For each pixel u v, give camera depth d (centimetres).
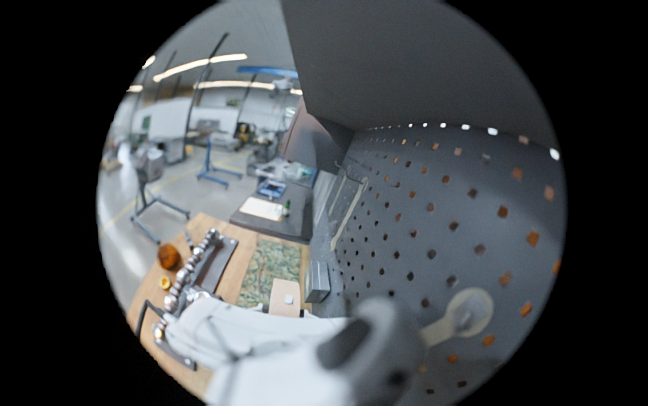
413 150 17.0
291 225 83.7
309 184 168.3
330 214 49.8
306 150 54.7
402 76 7.4
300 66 10.8
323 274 33.8
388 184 21.7
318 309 33.6
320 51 7.1
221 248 44.4
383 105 16.2
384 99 14.1
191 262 25.4
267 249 59.1
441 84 5.4
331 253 37.9
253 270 45.7
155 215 78.0
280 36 135.7
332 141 54.2
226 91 579.6
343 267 28.5
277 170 172.7
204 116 371.3
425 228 12.7
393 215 18.7
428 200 13.2
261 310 12.4
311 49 6.9
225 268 39.3
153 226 66.6
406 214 16.2
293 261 59.6
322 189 106.5
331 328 10.0
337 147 55.8
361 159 35.9
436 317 7.0
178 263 24.9
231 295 31.7
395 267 15.1
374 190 25.7
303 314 14.2
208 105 586.3
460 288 6.4
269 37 132.3
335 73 11.3
